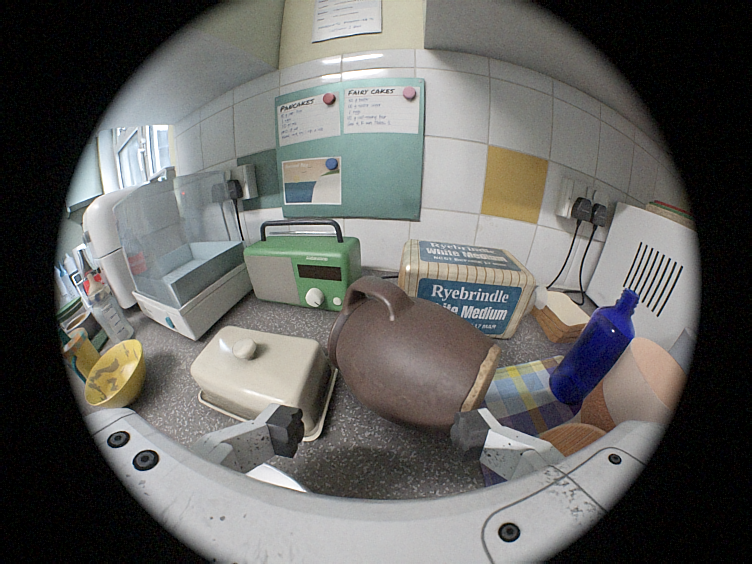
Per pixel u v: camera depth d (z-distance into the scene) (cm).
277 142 35.8
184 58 11.2
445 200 38.6
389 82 27.2
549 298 31.1
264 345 19.1
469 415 7.0
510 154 30.9
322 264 29.3
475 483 11.7
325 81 28.6
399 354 13.1
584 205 27.0
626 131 17.1
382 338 14.2
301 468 13.3
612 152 21.9
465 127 30.2
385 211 41.2
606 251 29.6
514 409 17.6
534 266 41.6
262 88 29.4
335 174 38.5
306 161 37.7
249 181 39.5
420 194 38.3
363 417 18.6
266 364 17.0
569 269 39.7
